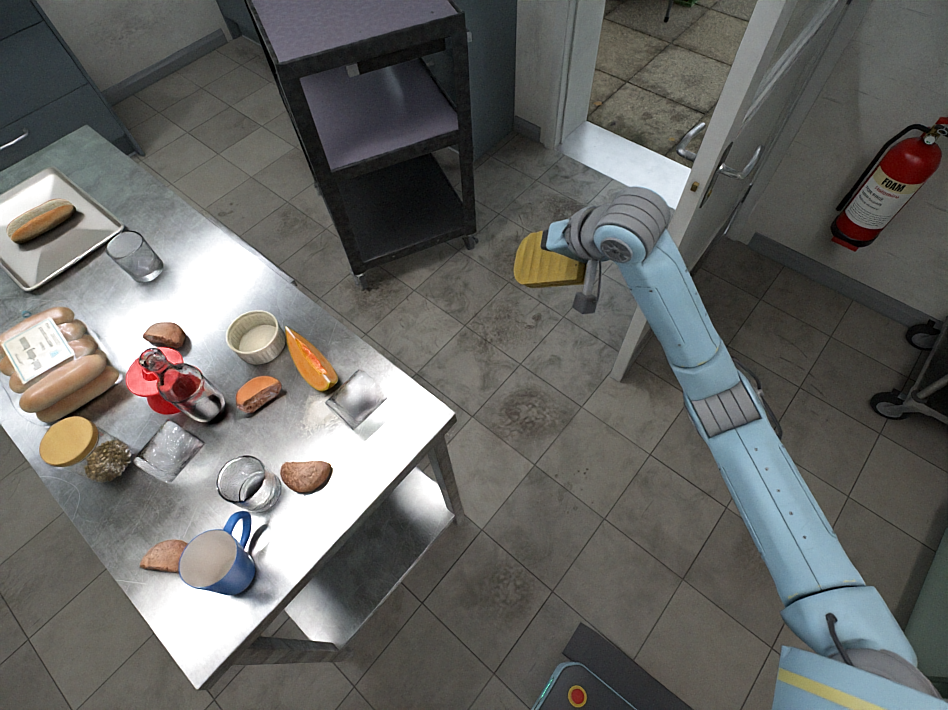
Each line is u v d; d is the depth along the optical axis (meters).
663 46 3.227
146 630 1.683
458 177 2.702
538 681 1.570
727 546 1.741
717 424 0.782
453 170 2.730
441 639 1.636
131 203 1.400
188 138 2.953
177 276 1.263
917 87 1.603
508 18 2.333
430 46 1.610
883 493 1.809
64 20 2.762
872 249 2.032
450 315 2.263
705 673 1.563
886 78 1.638
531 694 1.554
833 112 1.799
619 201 0.614
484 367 2.125
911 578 1.671
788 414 1.970
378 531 1.618
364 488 0.980
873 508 1.785
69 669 1.635
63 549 1.823
